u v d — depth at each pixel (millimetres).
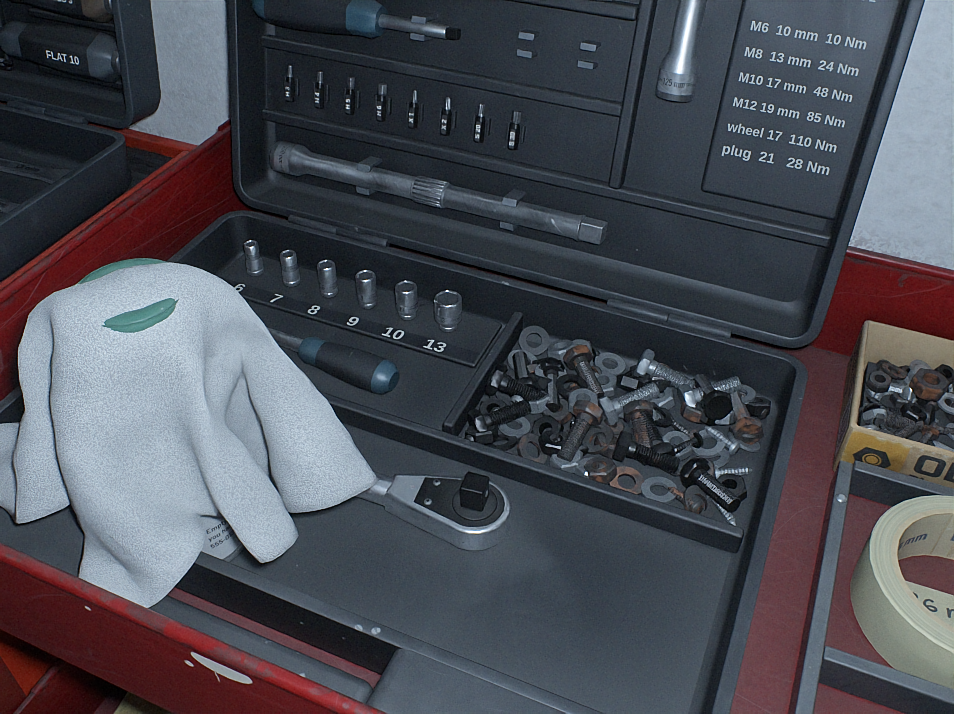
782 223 547
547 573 469
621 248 601
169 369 372
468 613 451
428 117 612
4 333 530
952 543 478
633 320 574
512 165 596
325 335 612
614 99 561
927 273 551
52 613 403
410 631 443
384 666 418
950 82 520
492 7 566
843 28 489
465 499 468
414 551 479
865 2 480
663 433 546
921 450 495
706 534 478
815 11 491
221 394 411
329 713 343
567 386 577
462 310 627
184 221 658
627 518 497
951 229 572
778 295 573
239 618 454
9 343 535
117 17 650
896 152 557
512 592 461
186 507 419
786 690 427
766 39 507
